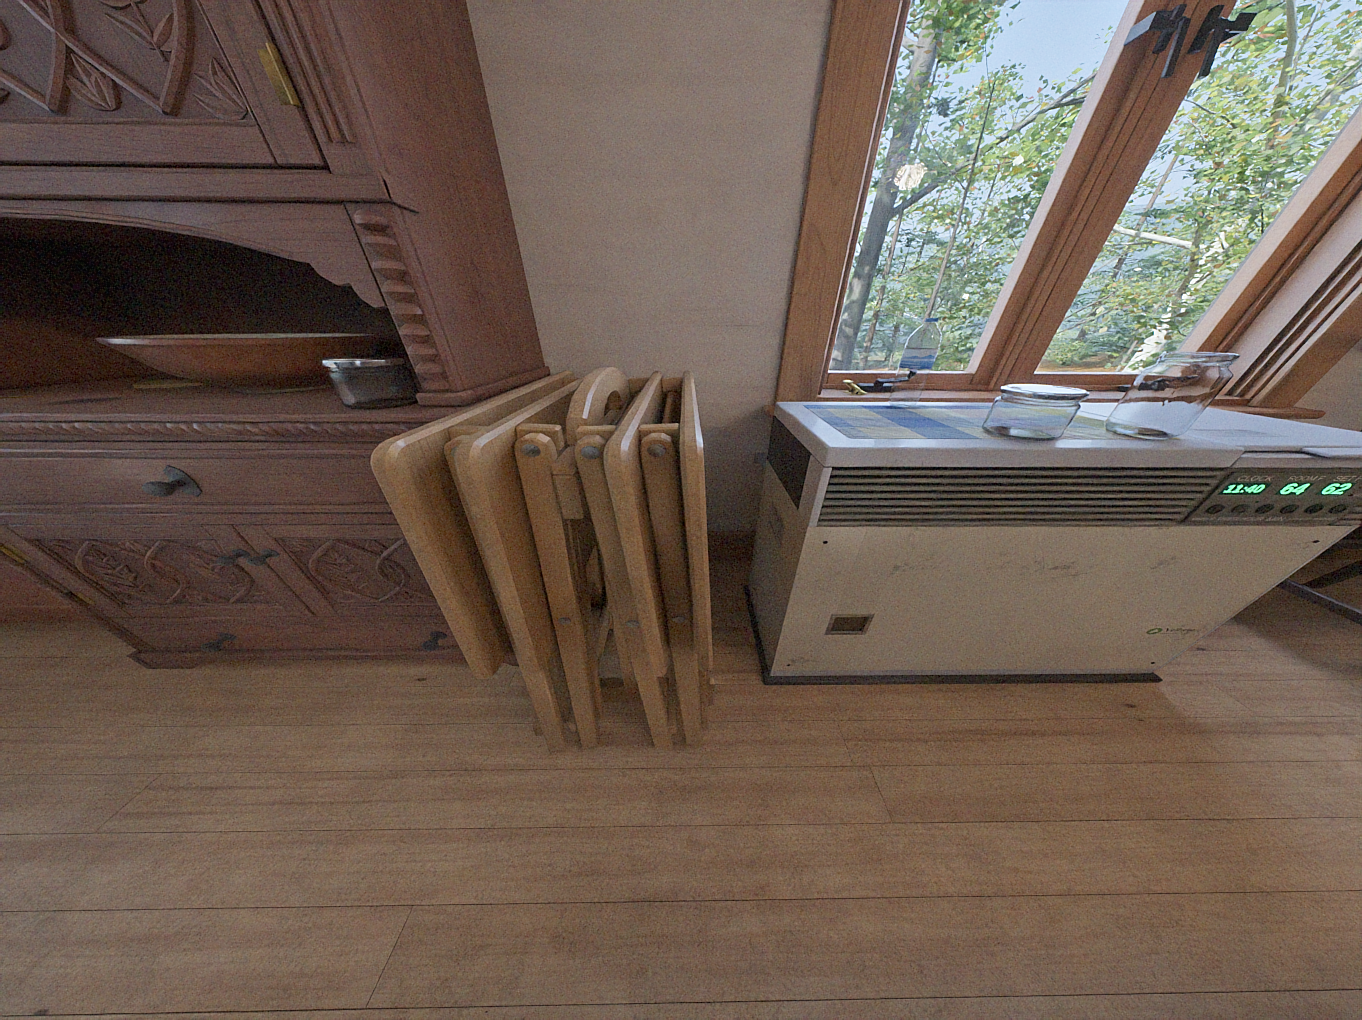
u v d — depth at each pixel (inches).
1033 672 30.76
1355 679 31.34
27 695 29.23
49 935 17.86
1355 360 33.33
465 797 23.15
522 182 25.54
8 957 17.24
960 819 22.28
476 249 21.47
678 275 28.87
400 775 24.25
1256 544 22.31
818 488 19.55
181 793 23.25
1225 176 104.73
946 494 19.92
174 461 20.13
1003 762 25.21
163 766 24.65
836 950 17.59
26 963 17.08
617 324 30.88
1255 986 16.70
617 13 21.27
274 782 23.83
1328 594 41.29
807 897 19.21
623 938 17.89
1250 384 35.21
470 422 13.56
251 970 16.94
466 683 30.45
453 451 11.56
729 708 28.62
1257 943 17.87
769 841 21.28
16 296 24.18
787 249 27.97
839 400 34.98
